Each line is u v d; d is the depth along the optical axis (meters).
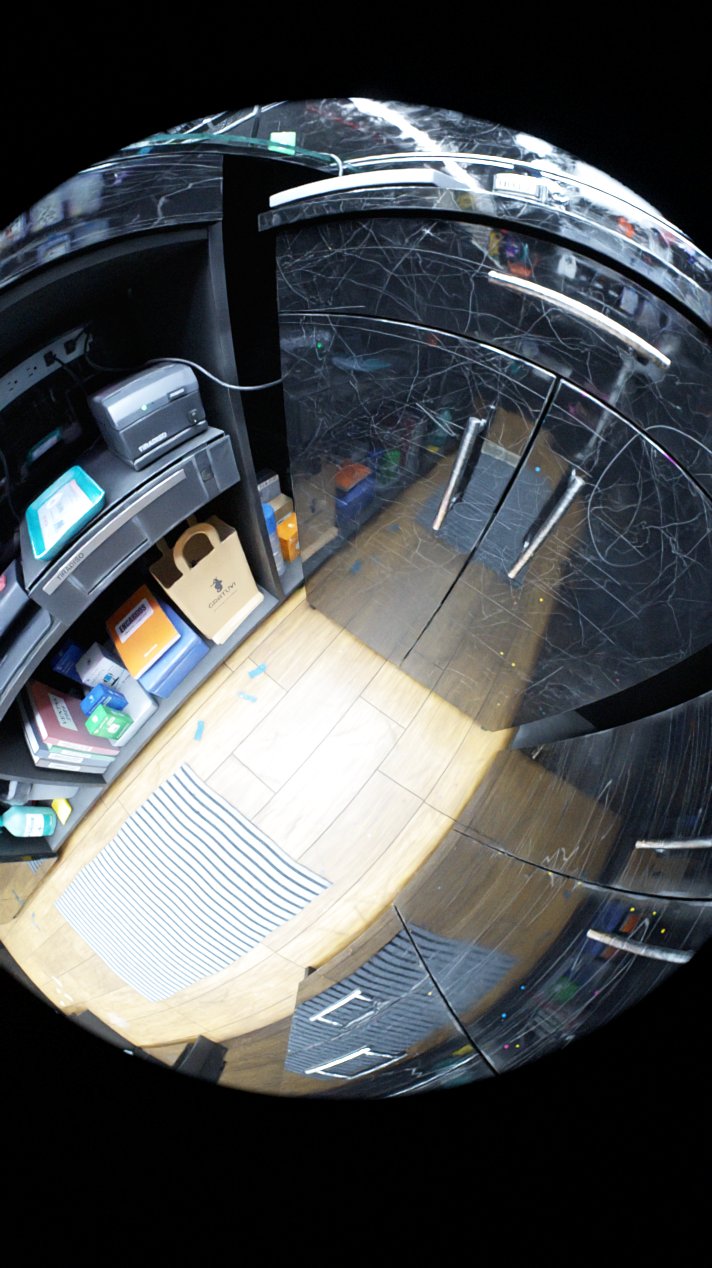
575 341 0.097
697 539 0.106
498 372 0.157
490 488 0.242
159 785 0.556
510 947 0.113
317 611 0.841
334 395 0.272
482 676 0.471
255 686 0.720
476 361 0.161
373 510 0.373
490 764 0.620
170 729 0.640
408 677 0.747
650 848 0.075
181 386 0.254
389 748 0.651
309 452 0.367
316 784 0.600
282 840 0.520
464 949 0.155
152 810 0.511
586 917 0.080
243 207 0.137
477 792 0.518
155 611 0.575
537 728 0.584
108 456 0.322
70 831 0.370
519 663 0.380
